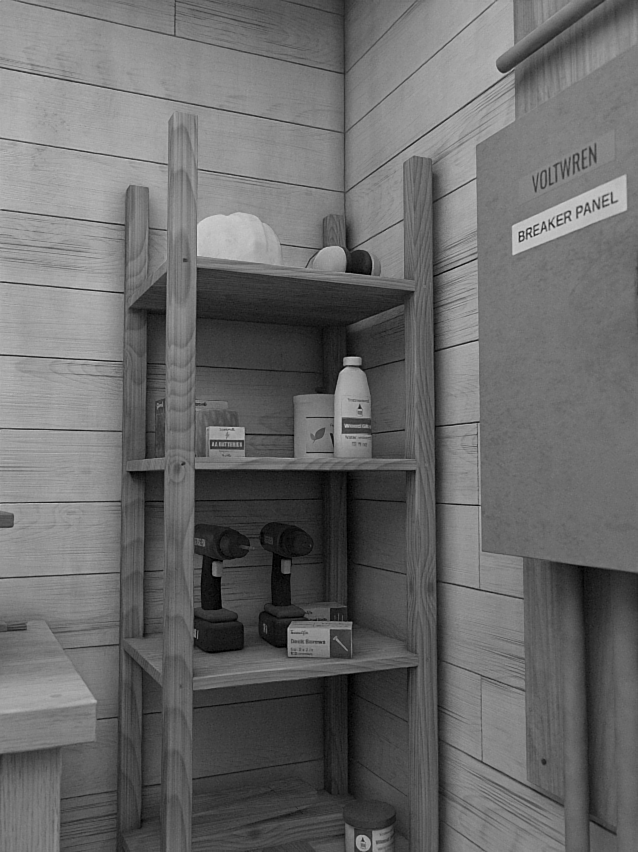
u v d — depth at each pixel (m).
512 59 1.214
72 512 1.577
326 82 1.861
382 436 1.674
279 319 1.712
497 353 1.098
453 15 1.470
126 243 1.626
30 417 1.556
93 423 1.604
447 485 1.450
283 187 1.802
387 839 1.420
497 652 1.306
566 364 0.974
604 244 0.922
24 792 0.980
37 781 0.986
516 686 1.260
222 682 1.268
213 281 1.380
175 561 1.248
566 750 1.061
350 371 1.474
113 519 1.608
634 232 0.881
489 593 1.329
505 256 1.088
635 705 0.962
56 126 1.609
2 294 1.548
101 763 1.571
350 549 1.795
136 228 1.615
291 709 1.736
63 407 1.582
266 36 1.807
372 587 1.697
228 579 1.697
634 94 0.886
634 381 0.876
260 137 1.787
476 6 1.405
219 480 1.702
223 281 1.380
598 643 1.076
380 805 1.474
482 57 1.384
